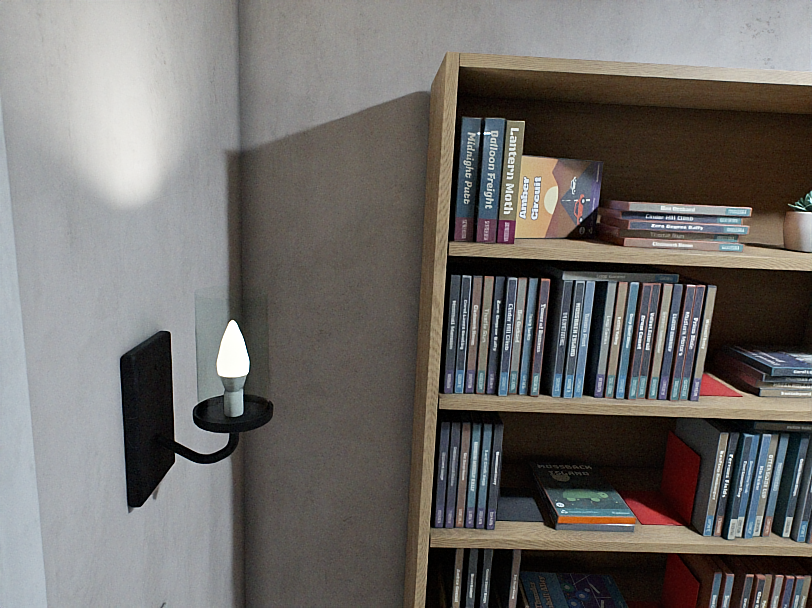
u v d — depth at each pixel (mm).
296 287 1147
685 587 1083
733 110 1078
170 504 789
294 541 1264
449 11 1051
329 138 1090
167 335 710
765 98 932
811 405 946
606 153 1086
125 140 611
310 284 1147
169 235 745
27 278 453
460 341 897
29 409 433
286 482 1234
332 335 1170
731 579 1004
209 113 891
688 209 910
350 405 1203
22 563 435
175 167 757
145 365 646
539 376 912
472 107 1059
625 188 1101
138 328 662
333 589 1293
